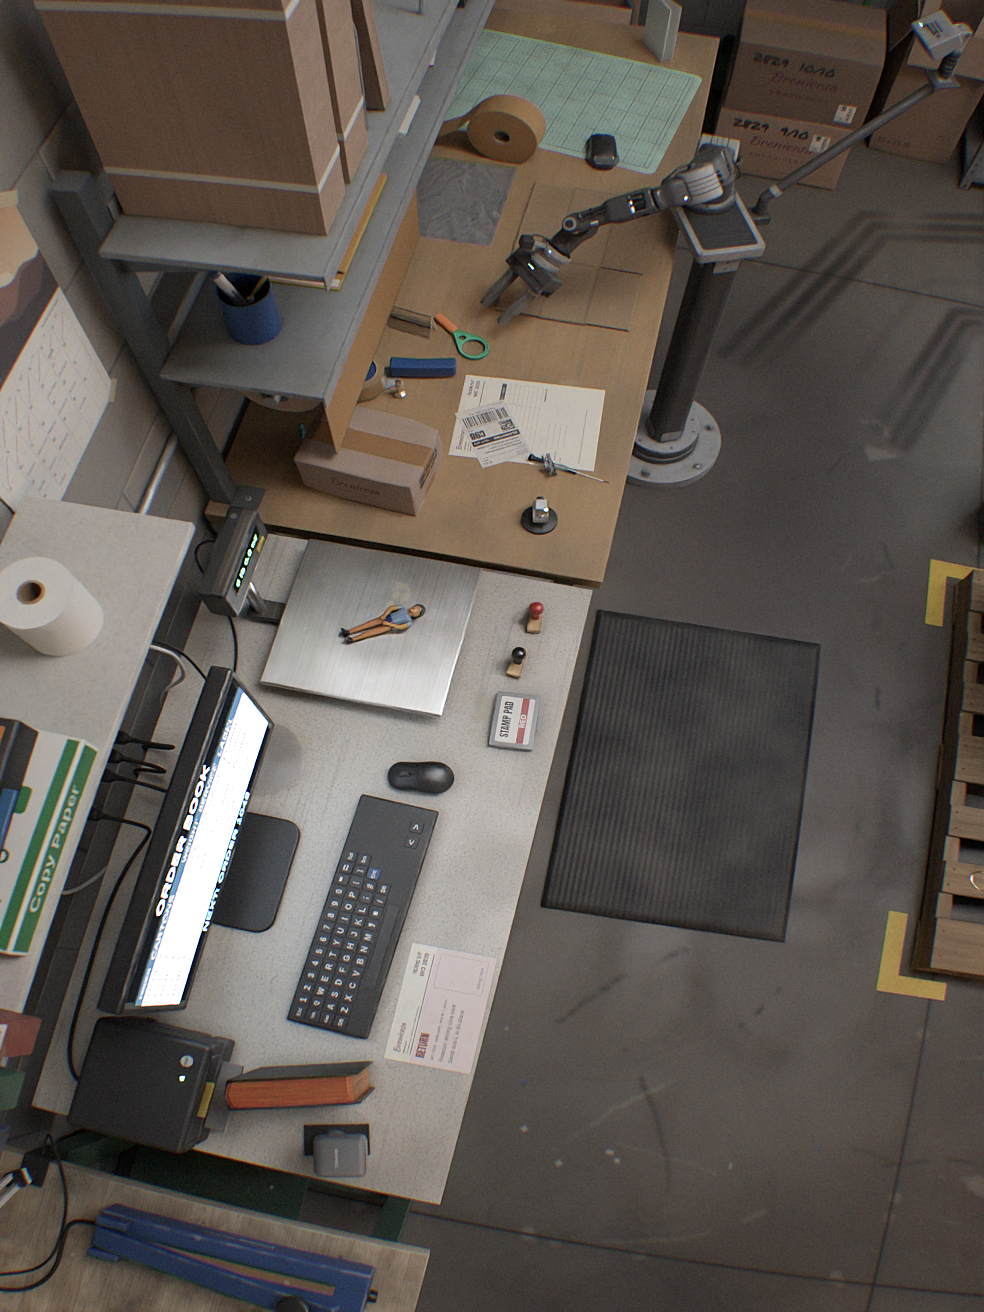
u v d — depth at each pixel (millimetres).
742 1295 2286
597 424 2087
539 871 2663
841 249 3387
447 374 2109
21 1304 1504
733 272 2241
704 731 2782
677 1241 2337
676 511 3024
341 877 1755
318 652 1859
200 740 1419
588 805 2713
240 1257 1482
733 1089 2467
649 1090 2469
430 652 1859
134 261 1324
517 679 1899
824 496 3043
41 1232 1549
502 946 1733
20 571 1182
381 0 1443
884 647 2875
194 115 1088
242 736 1575
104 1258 1447
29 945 1128
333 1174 1433
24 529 1321
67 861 1174
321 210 1218
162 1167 2239
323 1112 1636
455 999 1701
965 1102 2442
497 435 2078
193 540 2045
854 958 2577
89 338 1429
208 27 958
